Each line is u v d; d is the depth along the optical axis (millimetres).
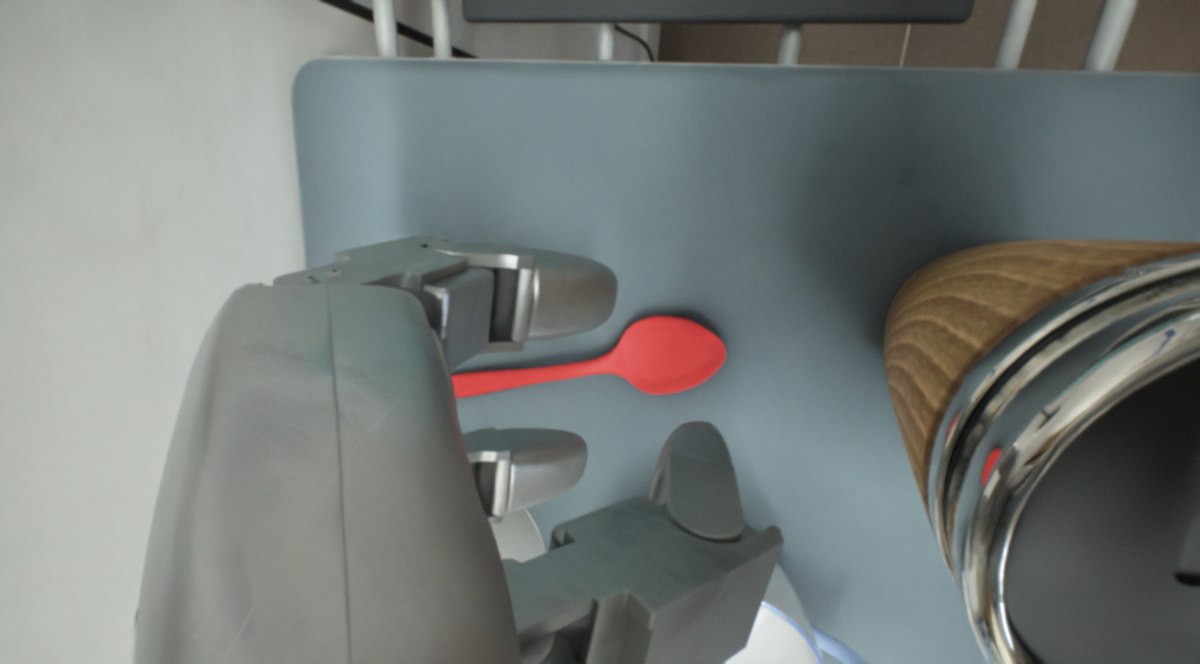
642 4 241
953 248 229
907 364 155
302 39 298
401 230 292
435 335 105
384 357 84
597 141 254
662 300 266
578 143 257
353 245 302
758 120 235
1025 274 127
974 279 148
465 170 274
